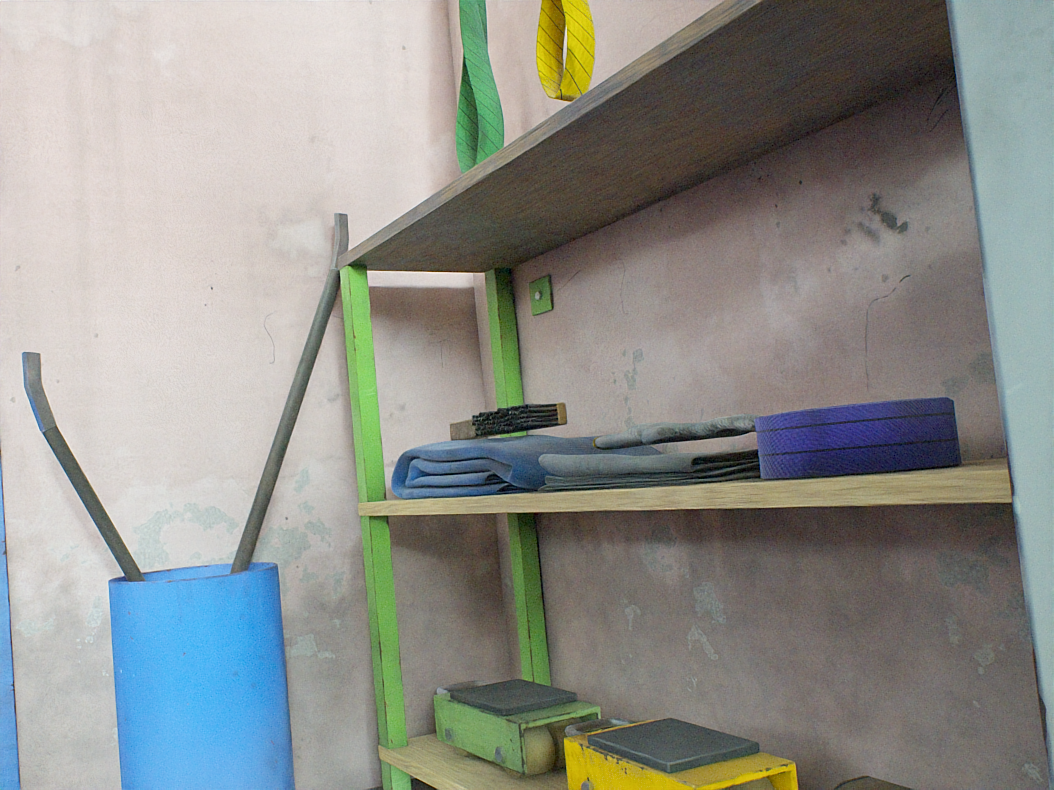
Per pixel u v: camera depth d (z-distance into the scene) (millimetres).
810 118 1076
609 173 1216
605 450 1296
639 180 1256
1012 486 198
